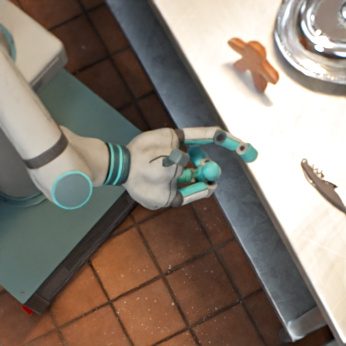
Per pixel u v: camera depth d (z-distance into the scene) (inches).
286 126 51.72
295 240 50.82
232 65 52.30
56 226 75.77
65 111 77.10
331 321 50.32
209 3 52.88
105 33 90.46
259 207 77.57
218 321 86.23
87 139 44.26
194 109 78.90
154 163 44.01
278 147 51.56
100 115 76.96
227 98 52.04
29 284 75.18
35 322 86.71
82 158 41.52
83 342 86.33
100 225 77.90
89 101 77.16
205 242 87.28
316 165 51.36
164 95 79.15
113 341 86.26
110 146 44.27
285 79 52.10
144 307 86.61
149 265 87.13
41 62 52.83
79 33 90.54
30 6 91.13
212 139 45.84
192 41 52.58
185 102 79.01
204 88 52.21
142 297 86.74
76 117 77.00
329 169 51.31
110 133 76.72
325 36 49.19
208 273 86.87
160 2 52.97
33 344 86.44
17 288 75.17
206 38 52.58
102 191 76.06
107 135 76.70
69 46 90.38
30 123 38.12
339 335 50.16
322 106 51.82
